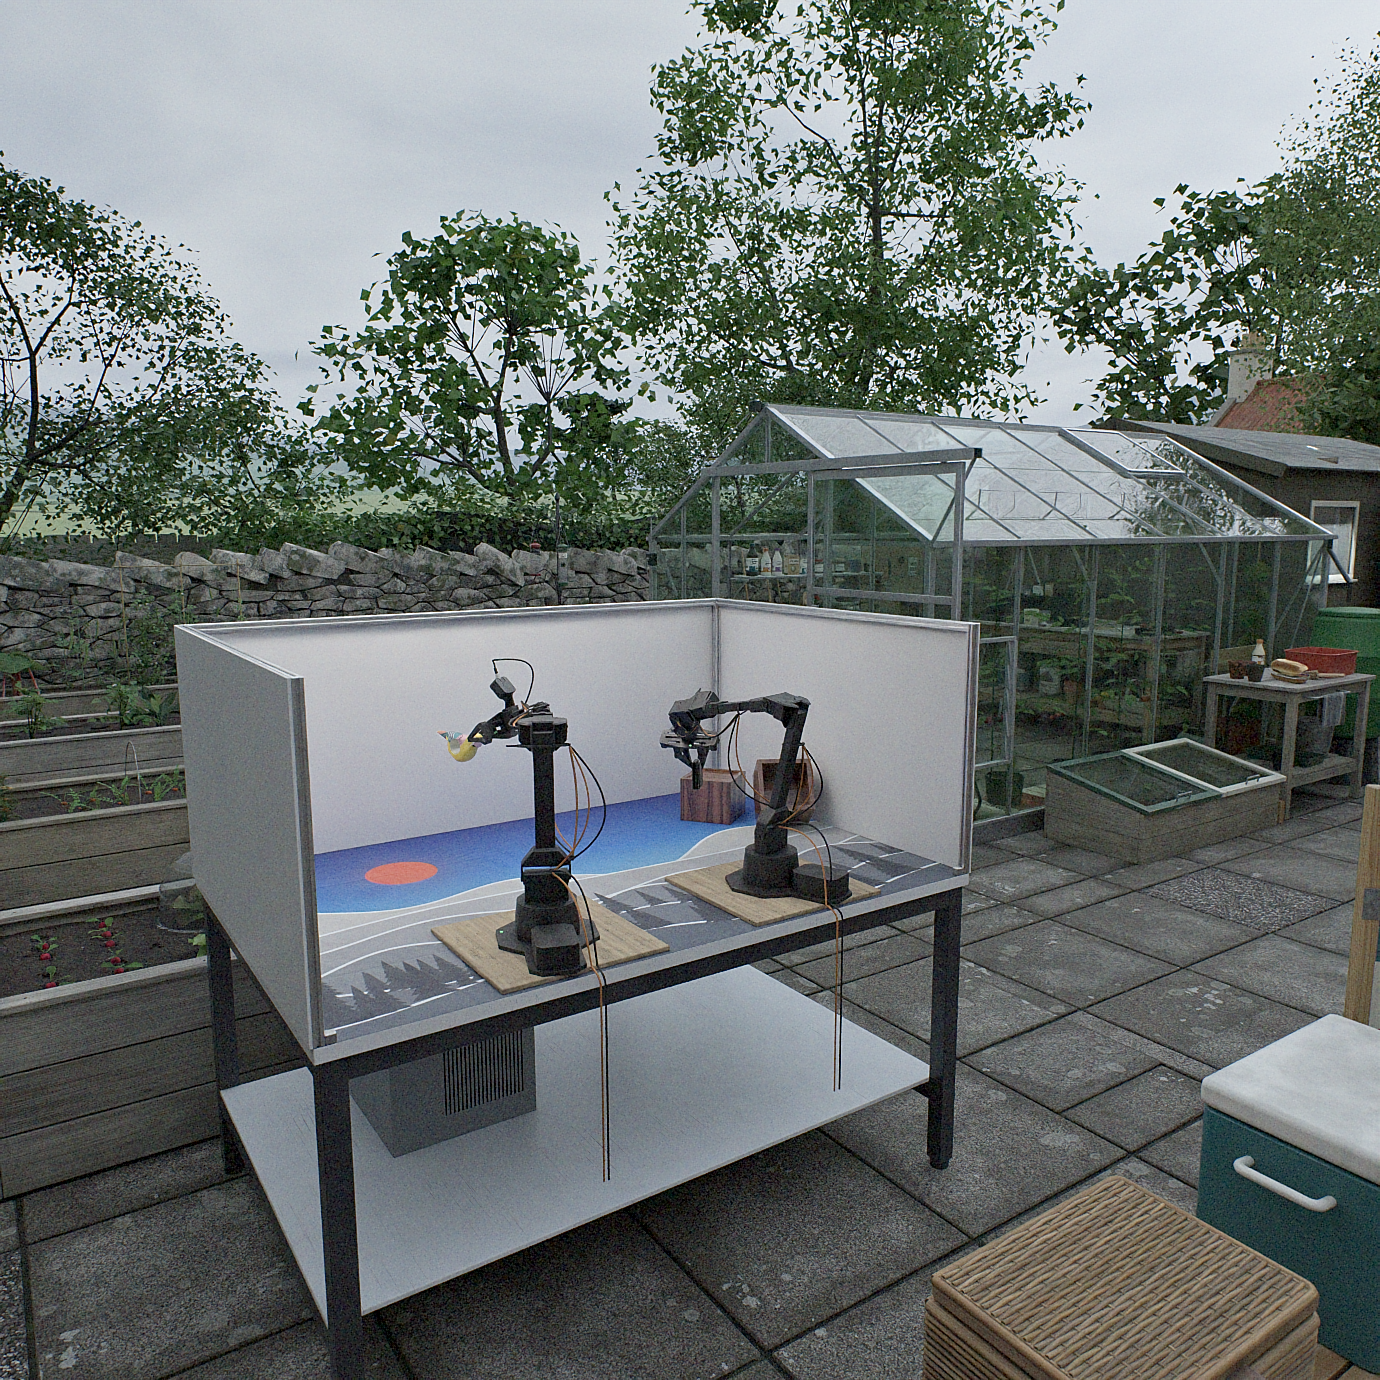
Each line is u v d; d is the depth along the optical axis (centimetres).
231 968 264.7
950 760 264.4
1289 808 594.2
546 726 214.4
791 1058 282.0
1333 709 593.5
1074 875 500.1
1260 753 632.1
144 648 779.7
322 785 277.3
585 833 296.8
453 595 934.6
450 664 293.0
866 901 243.5
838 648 295.0
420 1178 230.6
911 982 383.7
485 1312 223.6
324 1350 213.4
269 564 842.1
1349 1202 152.4
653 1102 260.7
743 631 330.6
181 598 795.2
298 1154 239.5
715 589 650.2
